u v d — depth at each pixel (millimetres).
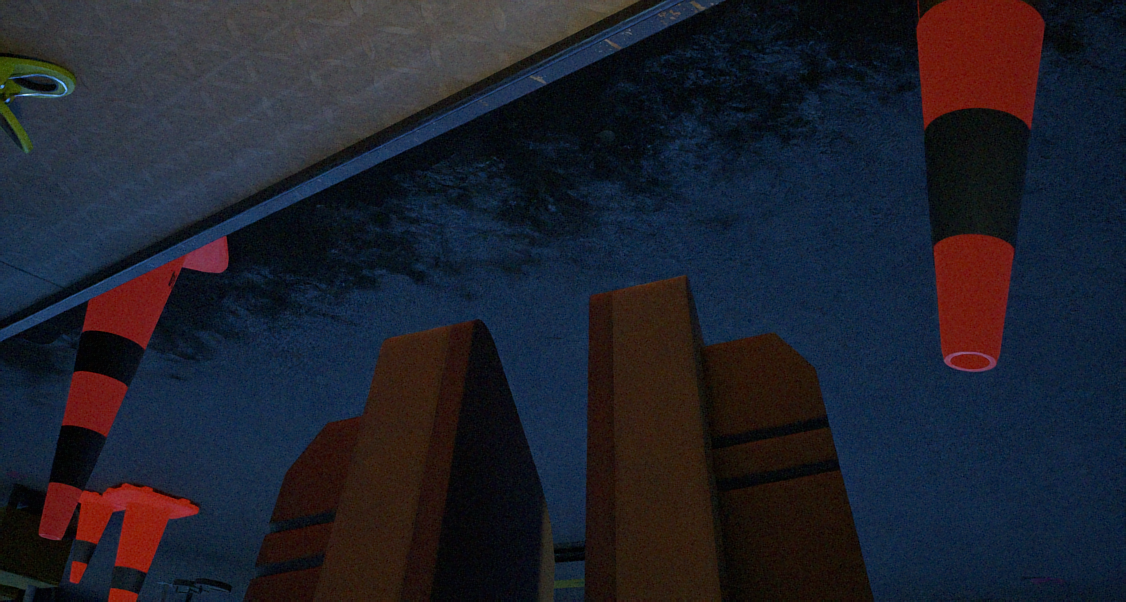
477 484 82
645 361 81
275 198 1061
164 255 1207
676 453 72
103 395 3302
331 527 82
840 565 68
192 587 9003
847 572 67
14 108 1021
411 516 74
